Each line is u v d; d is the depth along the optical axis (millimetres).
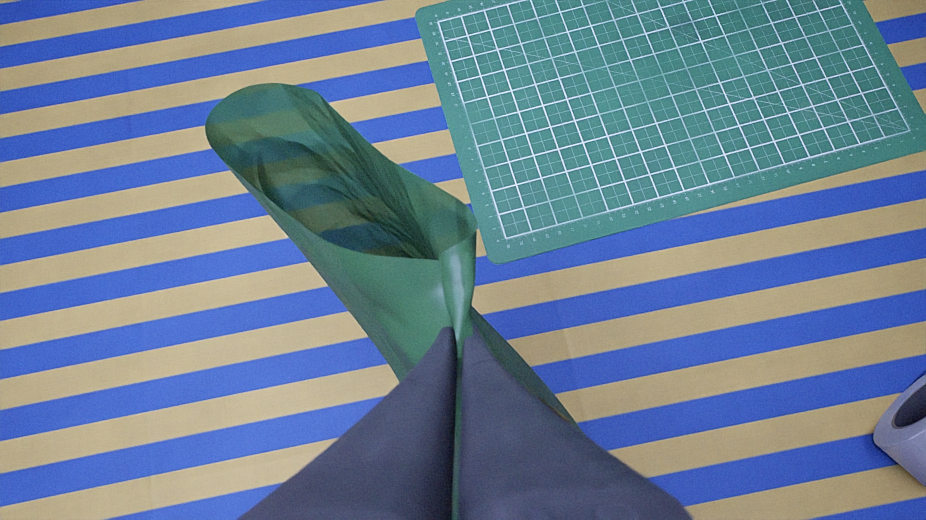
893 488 576
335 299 642
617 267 642
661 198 660
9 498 598
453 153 684
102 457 605
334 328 634
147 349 634
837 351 612
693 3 725
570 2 731
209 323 639
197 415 614
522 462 92
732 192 659
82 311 647
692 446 591
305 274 651
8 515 593
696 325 623
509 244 651
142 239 667
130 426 613
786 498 576
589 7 729
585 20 724
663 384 608
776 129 678
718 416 598
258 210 672
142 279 655
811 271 635
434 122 696
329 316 637
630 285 637
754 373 608
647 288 635
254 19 741
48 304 650
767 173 664
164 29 741
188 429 610
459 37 723
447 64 713
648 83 698
